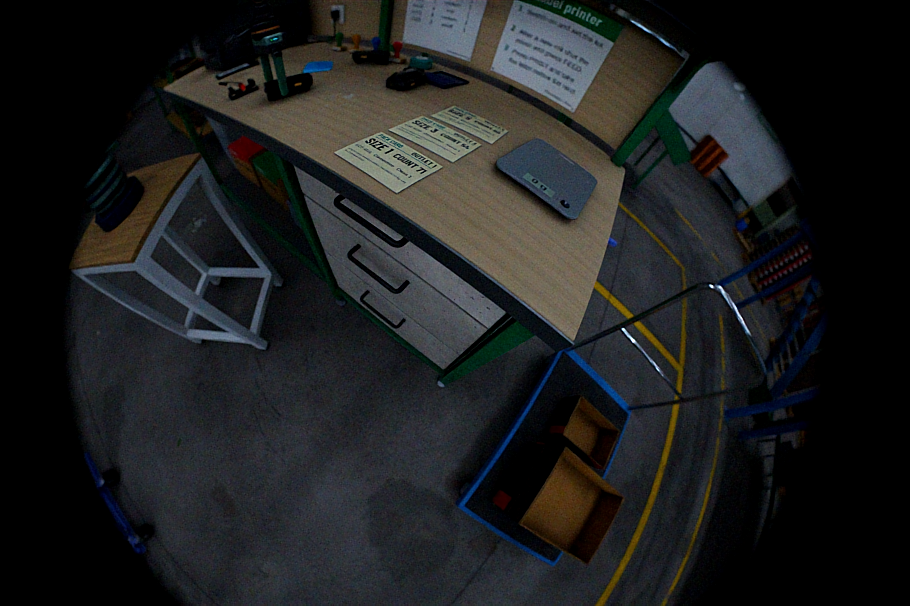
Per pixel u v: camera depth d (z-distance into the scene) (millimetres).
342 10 468
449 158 354
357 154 318
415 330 780
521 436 937
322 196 472
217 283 1007
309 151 308
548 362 1205
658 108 346
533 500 637
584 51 353
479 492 827
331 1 437
